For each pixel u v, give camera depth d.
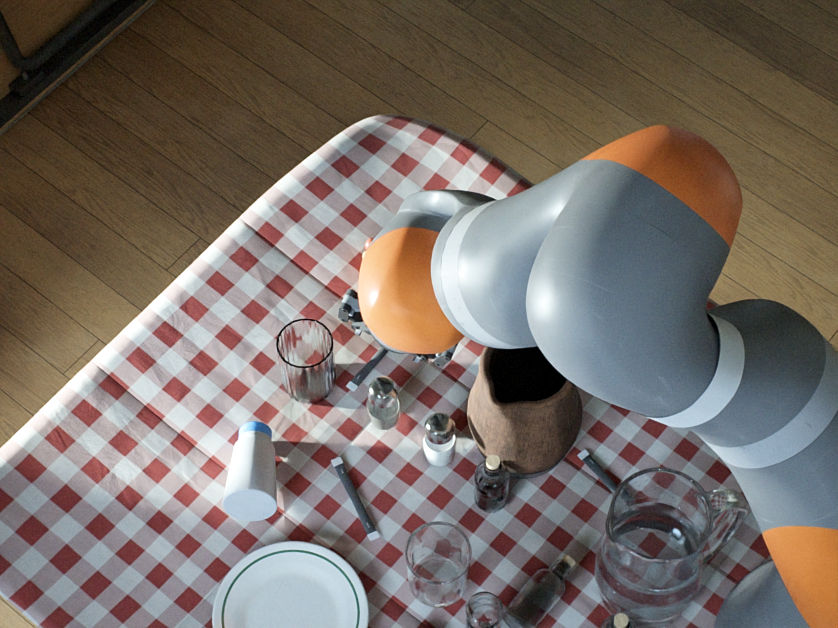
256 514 2.055
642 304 1.390
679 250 1.398
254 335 2.195
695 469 2.106
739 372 1.459
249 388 2.161
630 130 3.243
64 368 3.003
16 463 2.097
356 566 2.047
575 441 2.125
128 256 3.114
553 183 1.538
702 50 3.334
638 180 1.412
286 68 3.318
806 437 1.511
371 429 2.134
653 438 2.126
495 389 2.109
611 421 2.138
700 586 2.033
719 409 1.465
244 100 3.281
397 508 2.083
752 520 2.073
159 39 3.353
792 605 1.807
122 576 2.038
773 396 1.481
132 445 2.119
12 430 2.946
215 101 3.280
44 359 3.012
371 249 1.789
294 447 2.123
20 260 3.111
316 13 3.383
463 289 1.592
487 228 1.578
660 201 1.402
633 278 1.386
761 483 1.555
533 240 1.541
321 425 2.137
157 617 2.012
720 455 1.560
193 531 2.070
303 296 2.223
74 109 3.273
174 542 2.063
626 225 1.395
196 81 3.304
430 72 3.311
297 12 3.384
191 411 2.144
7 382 2.991
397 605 2.023
